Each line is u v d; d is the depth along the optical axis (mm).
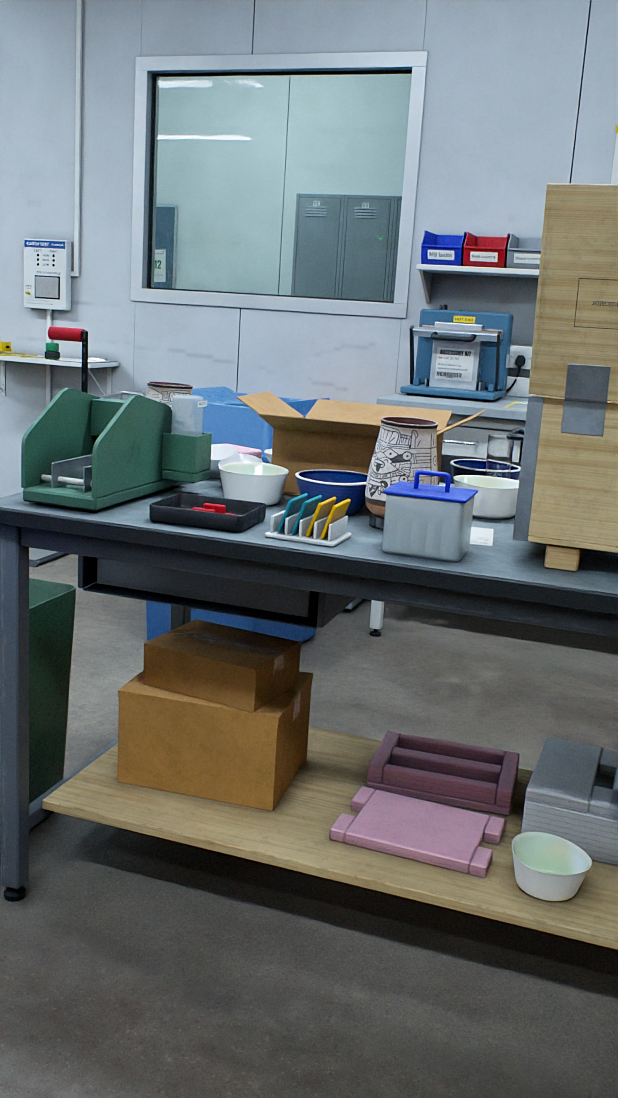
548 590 1462
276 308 4217
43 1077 1518
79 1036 1606
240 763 1986
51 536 1769
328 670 3300
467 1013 1715
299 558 1580
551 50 3694
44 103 4394
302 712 2129
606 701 3180
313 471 1926
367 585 1592
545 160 3772
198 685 1998
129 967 1779
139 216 4340
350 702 3042
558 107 3723
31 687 2106
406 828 1907
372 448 1962
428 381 3764
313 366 4220
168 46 4163
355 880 1782
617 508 1497
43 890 1991
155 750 2030
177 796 2025
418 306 4030
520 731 2906
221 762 1996
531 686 3270
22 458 1762
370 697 3092
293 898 2017
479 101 3809
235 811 1979
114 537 1683
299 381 4253
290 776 2095
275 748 1958
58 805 1967
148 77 4223
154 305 4405
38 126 4424
